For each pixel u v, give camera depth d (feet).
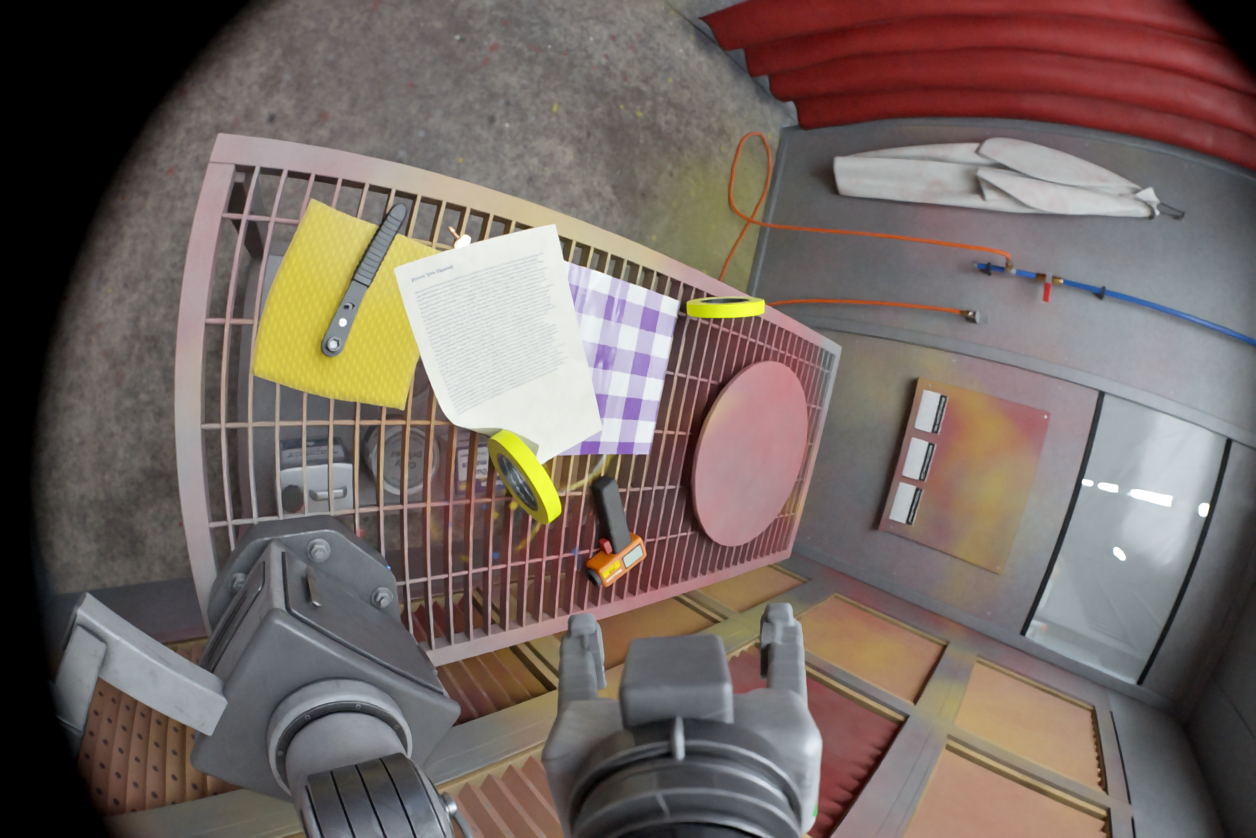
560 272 1.678
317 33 1.448
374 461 2.563
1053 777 2.568
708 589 5.039
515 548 4.712
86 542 1.325
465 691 2.662
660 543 2.862
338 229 0.972
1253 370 2.669
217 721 0.577
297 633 0.741
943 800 2.433
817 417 3.909
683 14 3.803
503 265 1.484
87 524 1.325
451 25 2.241
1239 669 2.600
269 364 0.954
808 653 3.967
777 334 3.093
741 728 0.391
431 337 1.378
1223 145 1.988
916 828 2.250
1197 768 2.465
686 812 0.300
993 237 4.486
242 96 1.301
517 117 3.228
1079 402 4.161
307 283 0.965
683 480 2.830
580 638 0.752
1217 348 2.948
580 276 1.759
